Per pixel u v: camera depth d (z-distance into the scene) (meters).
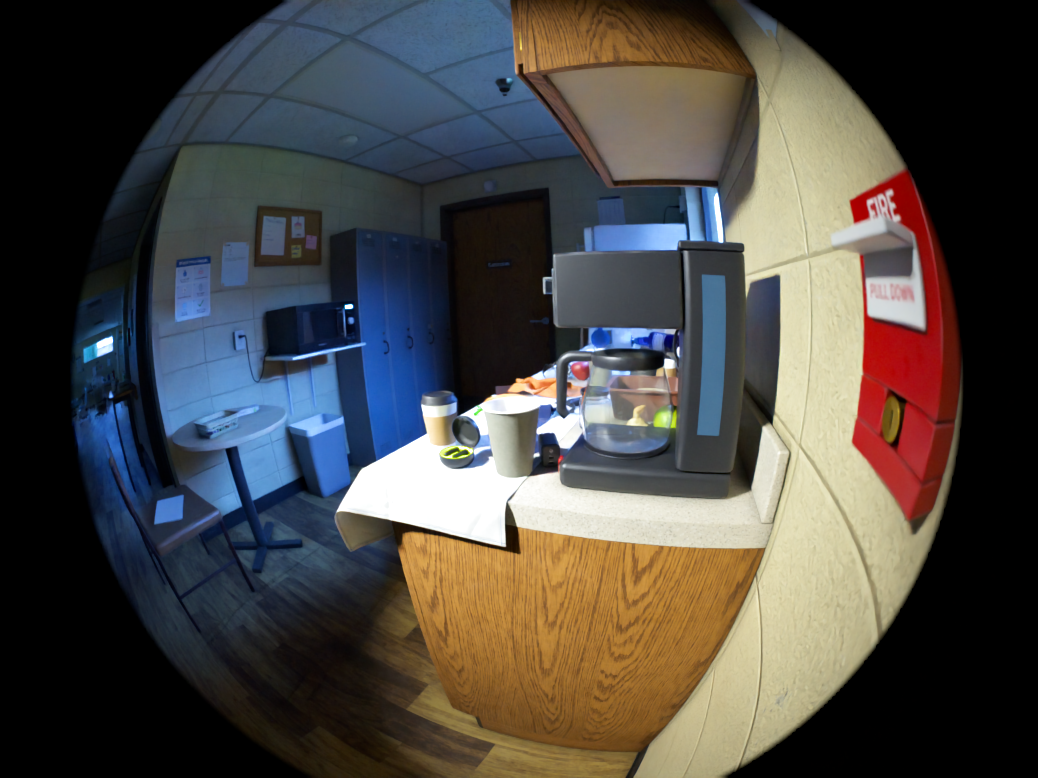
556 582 0.508
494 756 0.616
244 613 1.056
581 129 0.544
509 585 0.543
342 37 0.841
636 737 0.542
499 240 3.384
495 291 3.507
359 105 1.602
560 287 0.480
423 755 0.587
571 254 0.466
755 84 0.259
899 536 0.084
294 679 0.791
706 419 0.440
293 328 1.912
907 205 0.051
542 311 3.375
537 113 2.023
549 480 0.568
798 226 0.296
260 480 2.008
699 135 0.517
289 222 2.086
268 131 1.506
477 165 3.025
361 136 2.055
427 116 1.943
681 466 0.465
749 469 0.492
